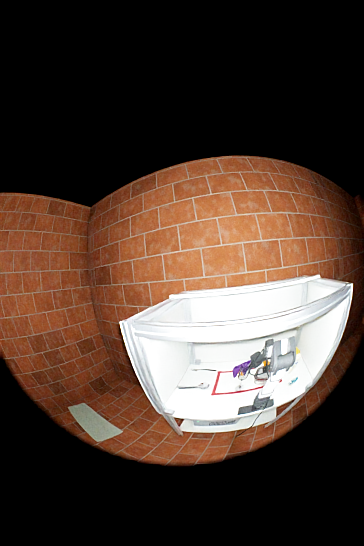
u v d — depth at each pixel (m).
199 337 0.304
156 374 0.484
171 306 0.659
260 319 0.269
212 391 0.535
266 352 0.456
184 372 0.783
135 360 0.374
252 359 0.564
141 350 0.391
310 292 0.557
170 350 0.652
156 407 0.368
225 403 0.390
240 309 0.823
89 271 1.553
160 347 0.568
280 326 0.239
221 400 0.428
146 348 0.471
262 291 0.774
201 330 0.303
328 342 0.184
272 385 0.237
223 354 0.854
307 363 0.318
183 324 0.343
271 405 0.194
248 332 0.270
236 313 0.832
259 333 0.257
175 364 0.678
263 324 0.254
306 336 0.495
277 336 0.716
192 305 0.927
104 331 1.504
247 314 0.807
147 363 0.391
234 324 0.283
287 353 0.258
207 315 0.895
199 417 0.311
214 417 0.288
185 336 0.317
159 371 0.512
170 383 0.575
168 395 0.518
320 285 0.395
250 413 0.221
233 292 0.627
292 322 0.227
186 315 0.903
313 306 0.200
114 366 1.522
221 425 0.374
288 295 0.702
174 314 0.764
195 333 0.316
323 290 0.382
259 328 0.265
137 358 0.369
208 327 0.298
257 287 0.588
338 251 0.499
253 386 0.456
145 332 0.360
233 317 0.838
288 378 0.339
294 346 0.256
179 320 0.821
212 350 0.882
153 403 0.370
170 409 0.382
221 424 0.377
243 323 0.276
